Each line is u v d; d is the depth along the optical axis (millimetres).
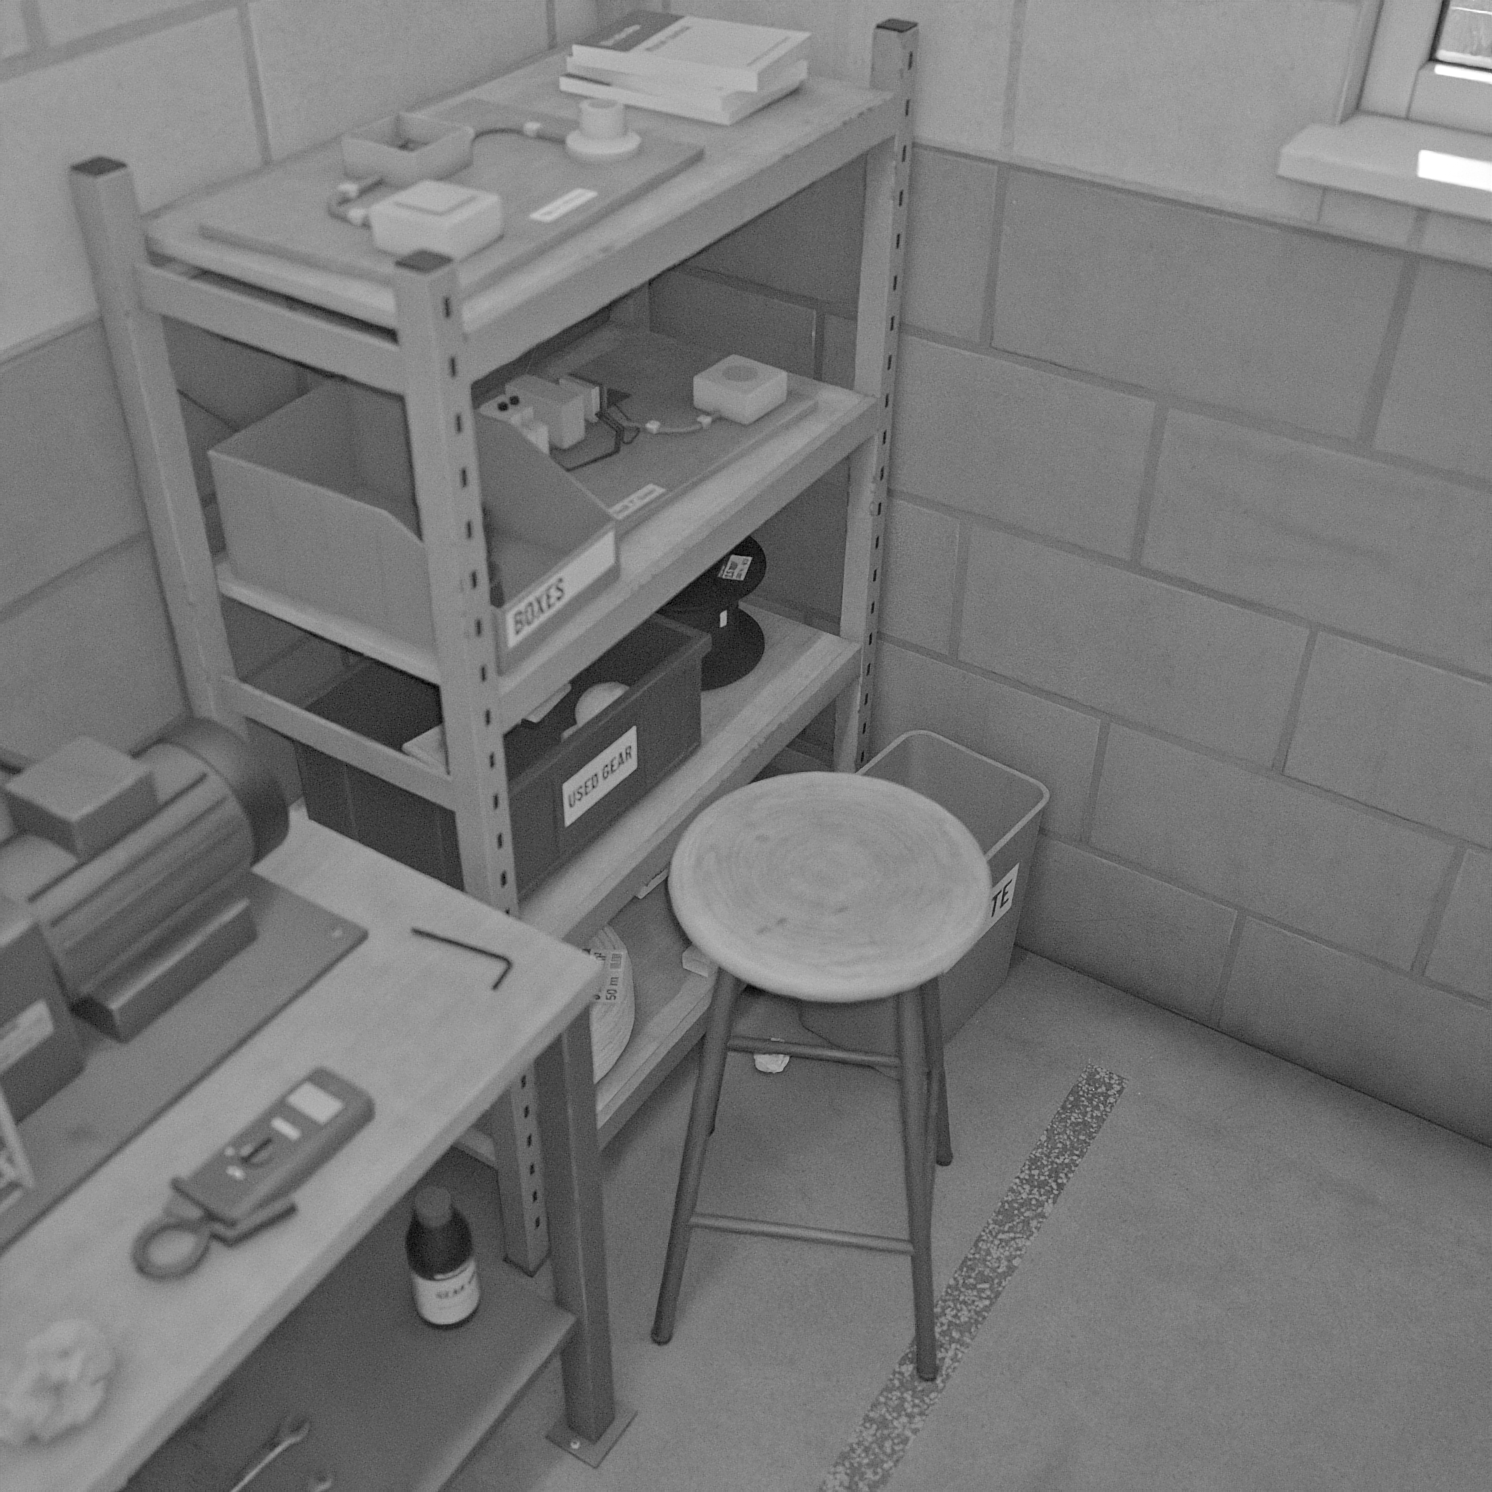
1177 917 2356
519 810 1840
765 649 2303
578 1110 1588
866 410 2074
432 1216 1672
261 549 1719
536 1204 2044
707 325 2264
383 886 1580
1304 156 1655
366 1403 1701
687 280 2244
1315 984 2287
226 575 1764
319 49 1687
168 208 1582
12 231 1467
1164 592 2100
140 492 1684
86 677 1707
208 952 1457
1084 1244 2144
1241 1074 2363
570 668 1698
